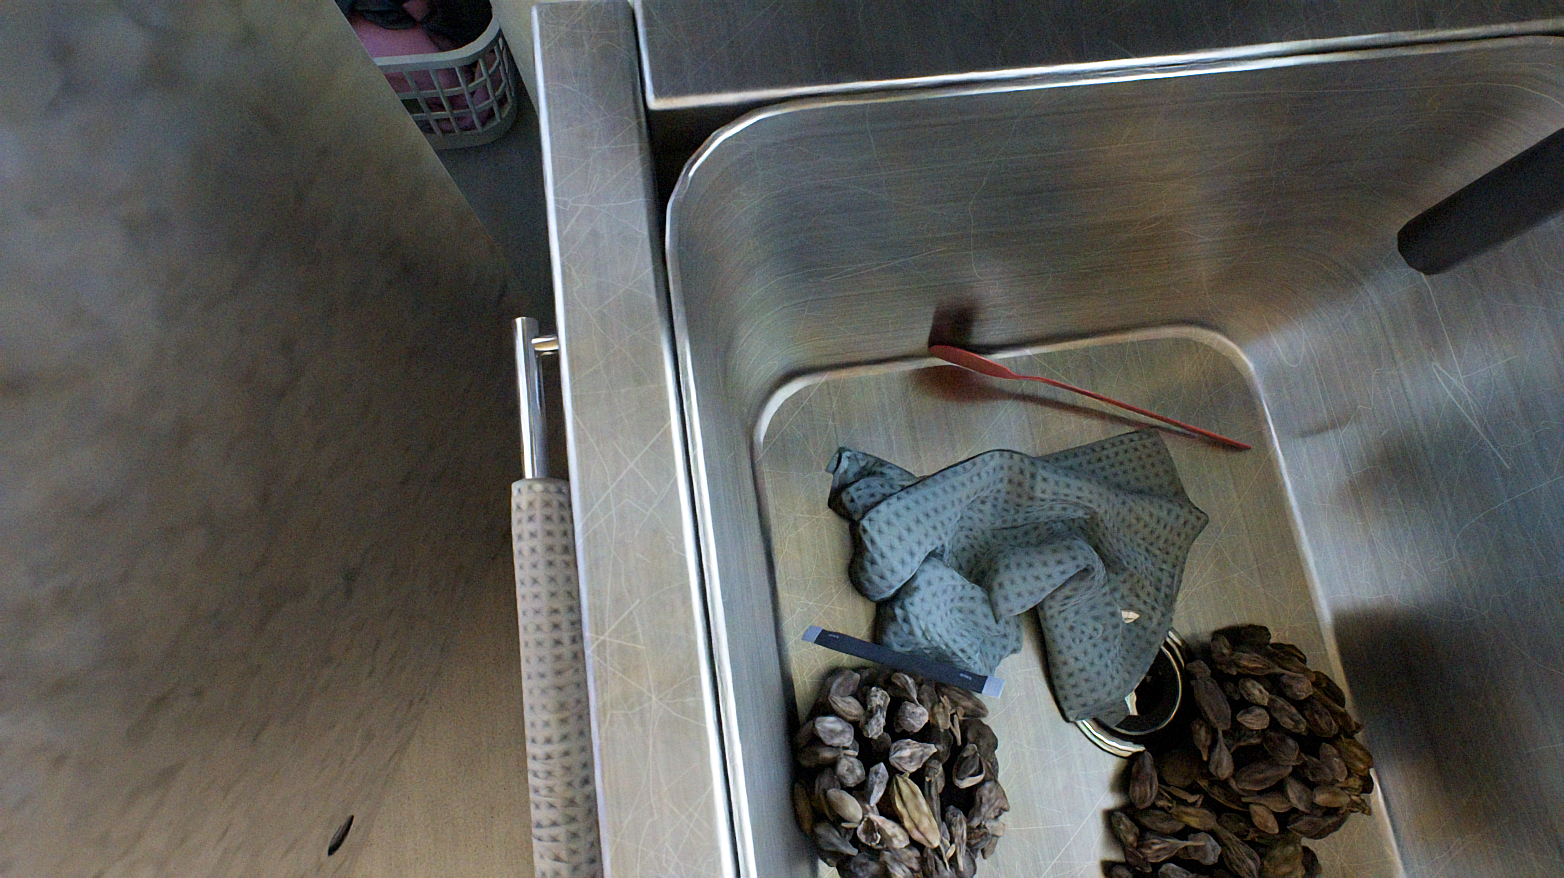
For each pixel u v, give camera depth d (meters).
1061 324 0.466
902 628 0.408
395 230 0.585
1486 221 0.274
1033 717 0.435
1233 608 0.457
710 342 0.310
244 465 0.518
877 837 0.338
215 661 0.561
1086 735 0.433
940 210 0.330
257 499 0.542
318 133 0.476
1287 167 0.341
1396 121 0.321
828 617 0.440
